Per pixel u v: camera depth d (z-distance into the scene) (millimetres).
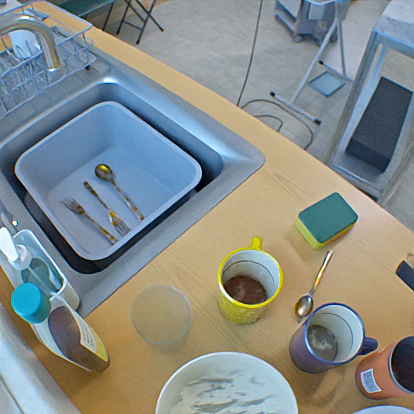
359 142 1646
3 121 740
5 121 739
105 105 796
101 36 928
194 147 728
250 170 658
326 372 467
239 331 501
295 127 2030
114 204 795
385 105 1827
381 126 1722
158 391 449
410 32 1067
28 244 502
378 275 552
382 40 1079
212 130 711
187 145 743
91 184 824
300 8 2306
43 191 786
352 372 465
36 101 777
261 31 2658
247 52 2457
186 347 486
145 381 455
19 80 829
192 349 484
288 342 492
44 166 763
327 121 2077
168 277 543
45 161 758
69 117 789
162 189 822
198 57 2395
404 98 1886
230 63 2364
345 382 457
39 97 785
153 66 836
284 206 621
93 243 740
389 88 1928
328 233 557
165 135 783
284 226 599
